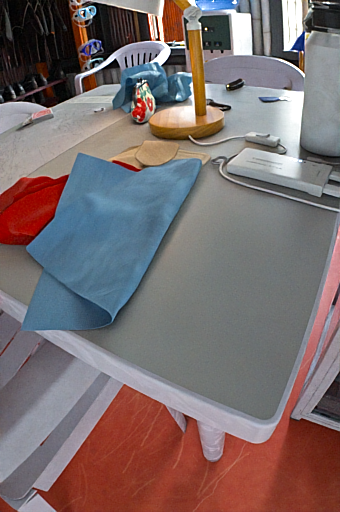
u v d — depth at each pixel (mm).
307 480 685
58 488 718
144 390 262
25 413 289
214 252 328
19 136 736
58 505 676
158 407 907
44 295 304
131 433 849
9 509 647
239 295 283
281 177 405
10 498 381
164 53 1948
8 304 319
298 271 297
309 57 389
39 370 329
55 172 522
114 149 565
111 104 836
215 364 235
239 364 233
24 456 275
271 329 253
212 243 339
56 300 297
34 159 585
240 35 1514
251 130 577
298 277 291
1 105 990
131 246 341
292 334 247
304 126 475
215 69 1178
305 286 282
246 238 340
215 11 1427
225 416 211
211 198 405
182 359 241
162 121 585
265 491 683
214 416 222
